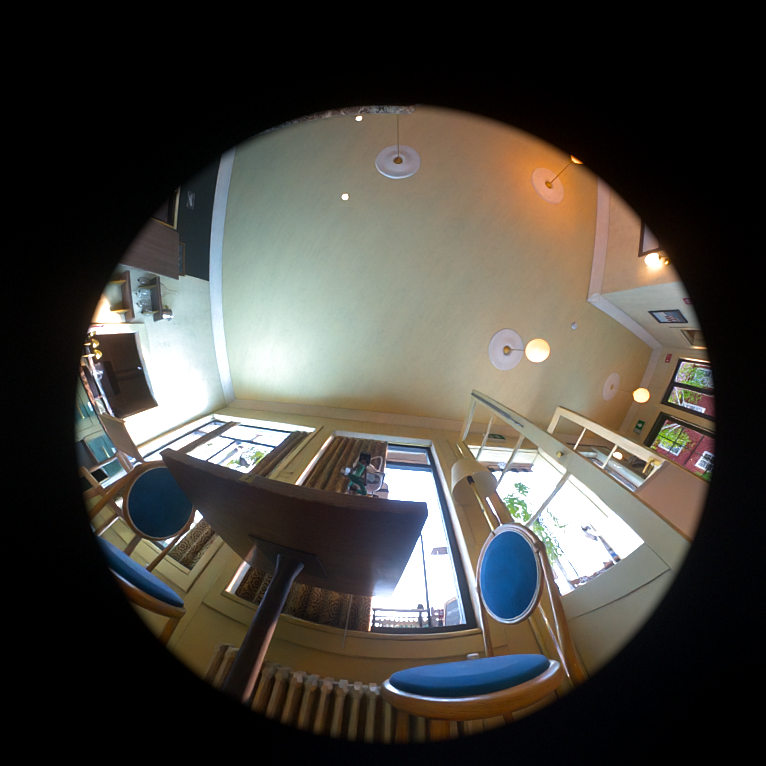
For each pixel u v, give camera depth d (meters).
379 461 1.636
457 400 2.287
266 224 1.234
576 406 2.214
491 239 1.339
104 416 0.246
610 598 0.226
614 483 0.349
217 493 0.263
